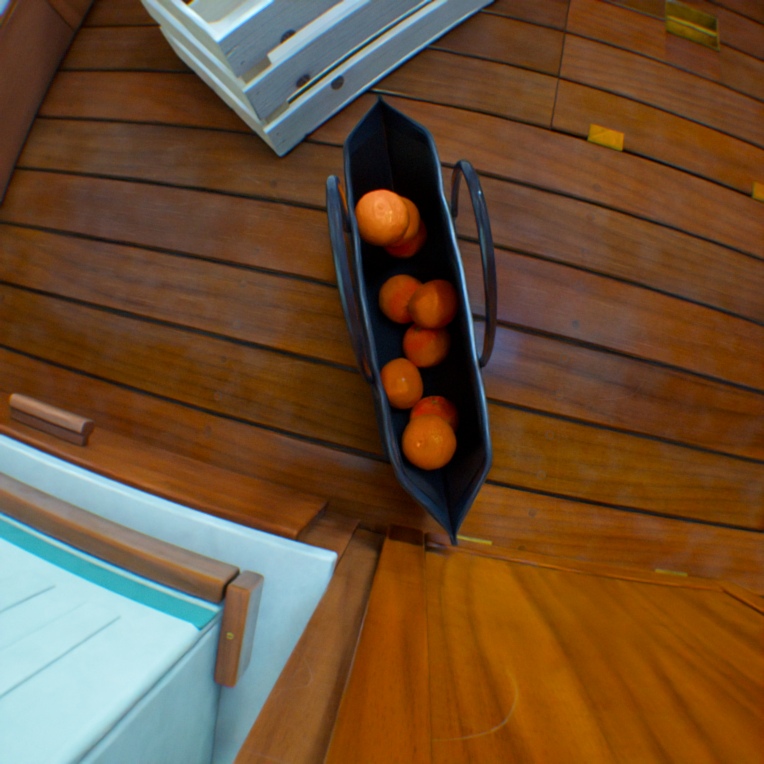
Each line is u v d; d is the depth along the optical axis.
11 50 0.591
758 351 0.662
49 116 0.711
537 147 0.691
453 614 0.326
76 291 0.679
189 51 0.585
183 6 0.424
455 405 0.654
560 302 0.670
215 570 0.359
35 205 0.693
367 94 0.701
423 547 0.470
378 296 0.667
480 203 0.286
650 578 0.497
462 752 0.172
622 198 0.684
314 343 0.668
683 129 0.694
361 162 0.544
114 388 0.666
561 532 0.644
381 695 0.198
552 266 0.675
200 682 0.314
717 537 0.640
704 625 0.369
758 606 0.425
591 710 0.218
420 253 0.671
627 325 0.667
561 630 0.328
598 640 0.316
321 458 0.655
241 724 0.370
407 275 0.628
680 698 0.236
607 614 0.375
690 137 0.693
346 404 0.661
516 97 0.698
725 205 0.683
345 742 0.158
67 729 0.164
